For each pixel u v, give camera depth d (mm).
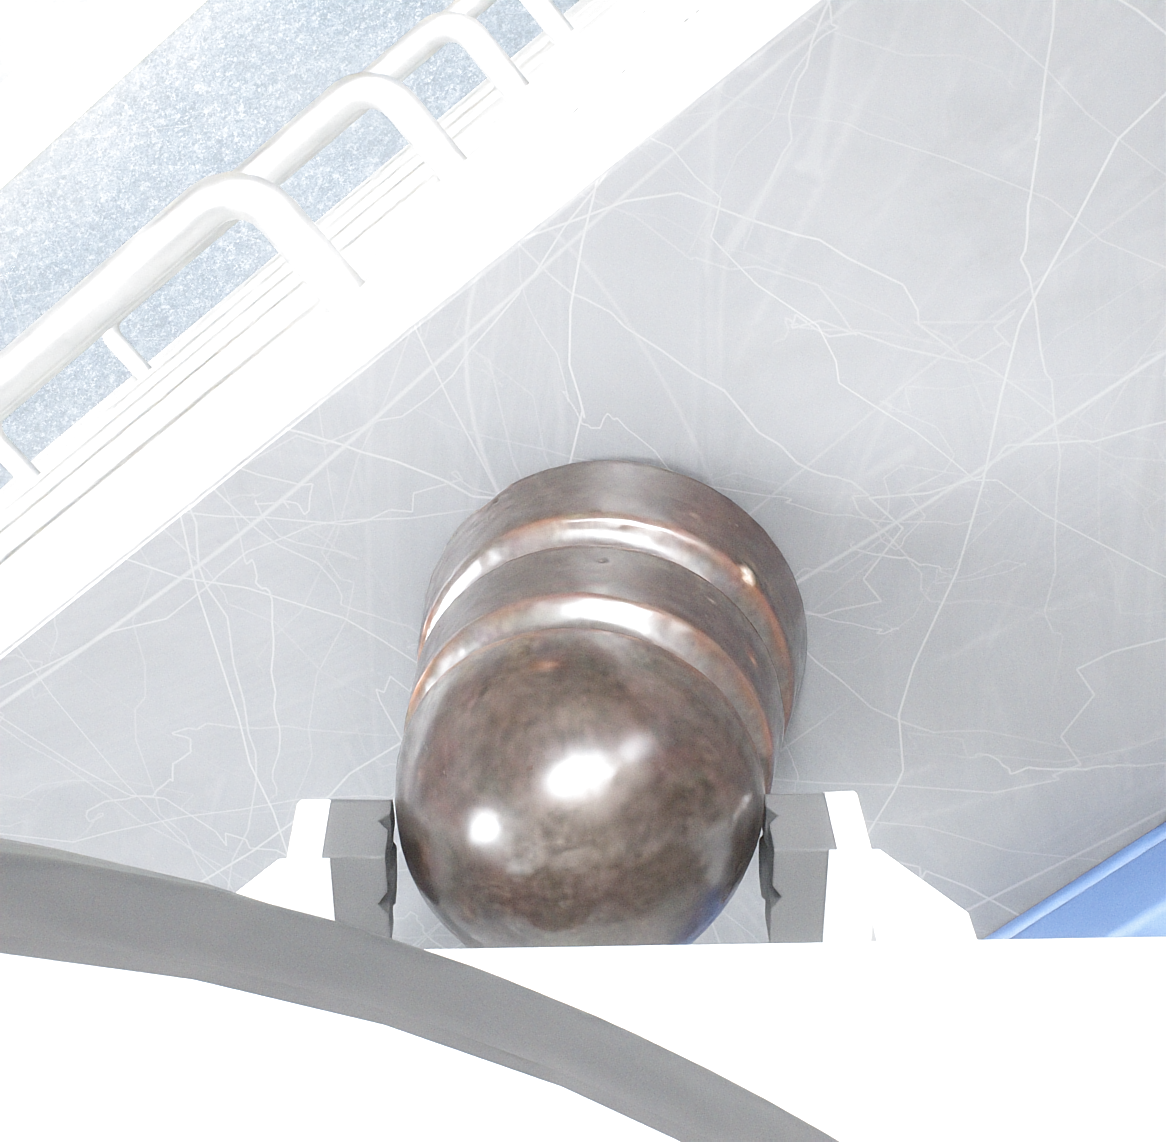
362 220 723
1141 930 332
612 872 267
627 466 330
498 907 271
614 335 326
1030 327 317
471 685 280
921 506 332
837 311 320
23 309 1358
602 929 271
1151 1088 226
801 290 319
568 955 248
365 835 285
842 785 355
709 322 323
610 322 325
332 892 283
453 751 275
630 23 538
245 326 679
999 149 307
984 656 341
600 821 266
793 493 333
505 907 271
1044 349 319
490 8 1241
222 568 351
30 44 1283
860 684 346
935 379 323
